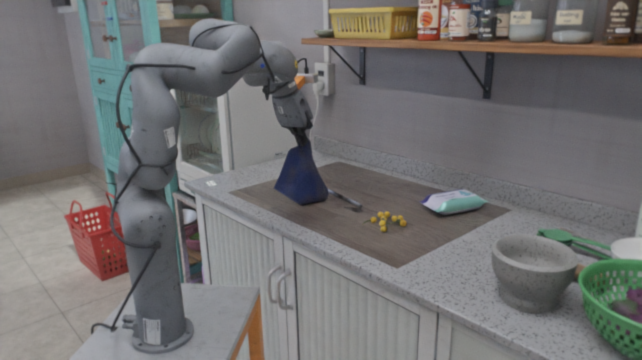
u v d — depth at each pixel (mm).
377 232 1277
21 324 2349
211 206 1659
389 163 1772
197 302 1171
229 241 1637
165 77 921
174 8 2339
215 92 909
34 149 4319
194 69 890
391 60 1685
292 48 2063
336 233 1277
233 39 935
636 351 812
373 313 1163
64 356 2117
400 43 1381
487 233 1257
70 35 4227
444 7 1392
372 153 1824
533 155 1384
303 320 1399
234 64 931
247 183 1678
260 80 1249
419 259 1133
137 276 958
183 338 1024
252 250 1528
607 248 1088
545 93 1320
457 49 1252
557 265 960
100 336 1053
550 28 1274
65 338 2237
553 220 1325
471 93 1486
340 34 1578
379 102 1769
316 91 1899
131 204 931
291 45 2063
